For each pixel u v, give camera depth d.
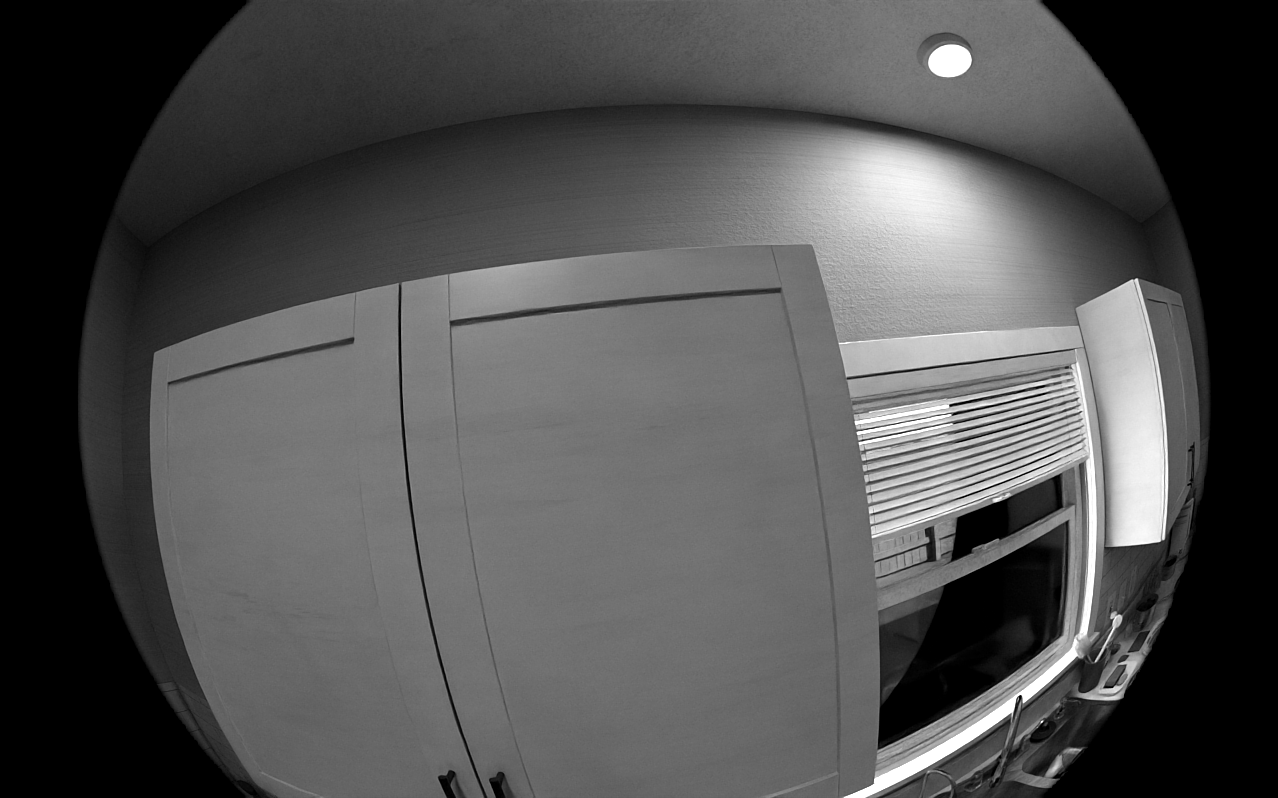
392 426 0.507
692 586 0.519
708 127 1.015
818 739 0.495
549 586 0.503
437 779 0.427
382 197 0.902
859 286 0.978
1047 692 0.840
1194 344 1.040
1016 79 0.773
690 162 0.988
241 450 0.481
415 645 0.464
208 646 0.411
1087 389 1.020
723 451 0.550
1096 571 0.923
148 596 0.629
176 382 0.478
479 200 0.921
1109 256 1.203
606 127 0.985
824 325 0.584
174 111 0.408
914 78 0.888
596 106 0.994
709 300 0.581
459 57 0.748
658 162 0.980
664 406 0.552
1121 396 0.913
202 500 0.458
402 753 0.436
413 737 0.444
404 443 0.510
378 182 0.907
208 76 0.414
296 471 0.489
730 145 1.010
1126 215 1.347
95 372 0.534
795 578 0.532
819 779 0.478
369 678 0.453
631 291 0.564
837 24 0.741
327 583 0.470
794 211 0.994
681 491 0.537
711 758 0.479
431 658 0.463
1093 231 1.207
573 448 0.533
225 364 0.489
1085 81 0.595
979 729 0.802
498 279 0.550
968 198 1.088
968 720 0.872
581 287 0.559
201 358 0.484
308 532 0.478
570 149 0.965
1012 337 1.000
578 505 0.523
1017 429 0.982
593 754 0.468
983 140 1.112
